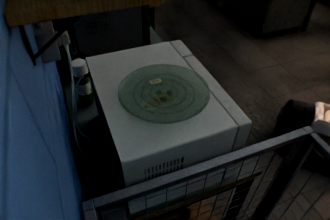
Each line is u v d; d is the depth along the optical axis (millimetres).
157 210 767
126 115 675
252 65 2632
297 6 2856
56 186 379
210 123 658
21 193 213
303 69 2597
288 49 2861
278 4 2740
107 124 706
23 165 242
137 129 642
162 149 601
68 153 692
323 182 1697
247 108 2189
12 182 199
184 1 3748
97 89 747
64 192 440
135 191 544
